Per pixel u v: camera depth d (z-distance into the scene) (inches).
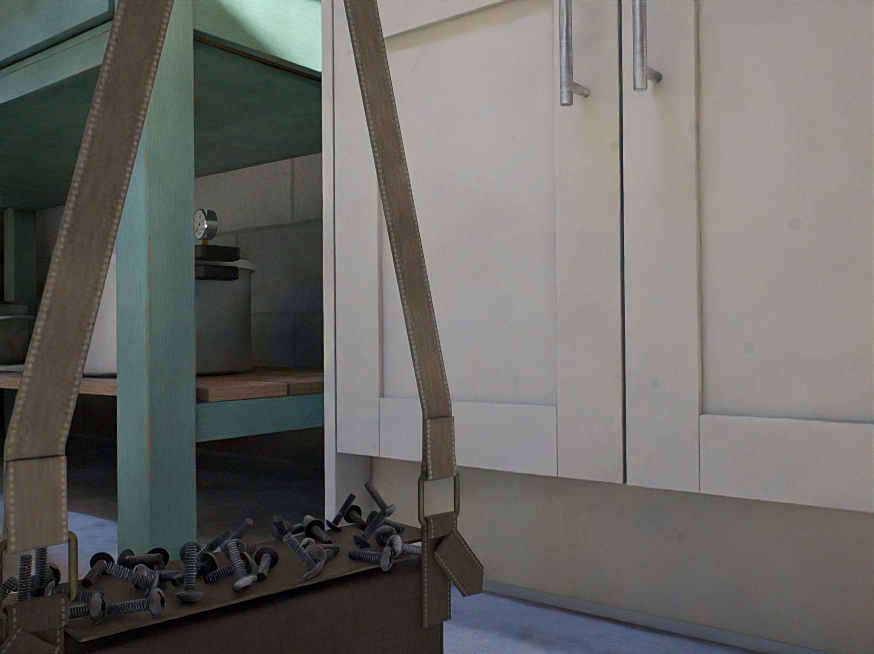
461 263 35.25
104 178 11.51
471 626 32.52
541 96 32.82
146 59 11.94
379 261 37.89
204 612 13.09
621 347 30.39
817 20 26.50
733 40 28.15
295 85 50.69
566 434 31.76
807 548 28.77
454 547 15.90
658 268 29.47
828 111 26.30
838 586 28.16
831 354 26.24
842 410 26.04
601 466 30.85
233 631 13.00
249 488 62.71
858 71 25.76
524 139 33.31
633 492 32.78
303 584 13.86
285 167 74.40
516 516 36.17
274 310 75.36
